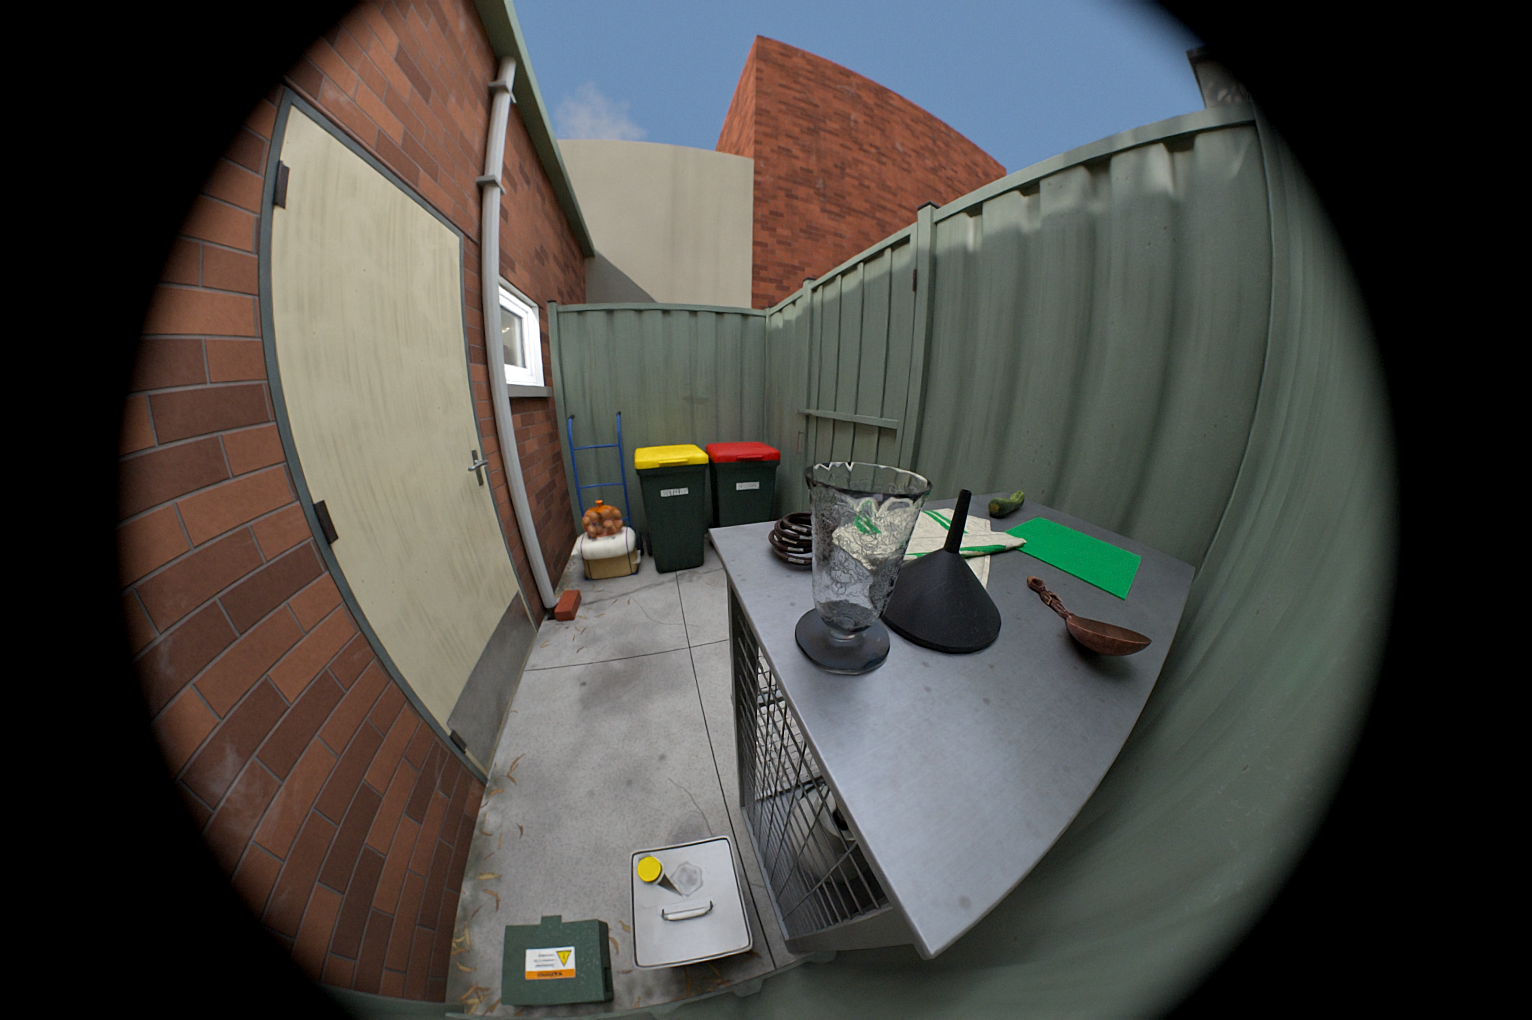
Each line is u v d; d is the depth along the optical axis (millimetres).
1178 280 281
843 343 1421
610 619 1693
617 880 575
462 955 269
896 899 85
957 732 162
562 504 2297
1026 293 606
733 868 466
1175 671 236
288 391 280
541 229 1595
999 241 611
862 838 113
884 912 117
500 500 1295
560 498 2258
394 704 494
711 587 2057
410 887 290
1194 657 198
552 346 1808
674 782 888
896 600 272
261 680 187
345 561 437
